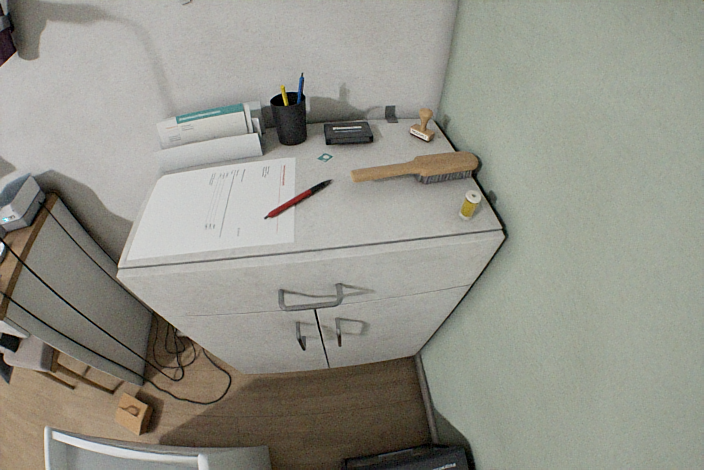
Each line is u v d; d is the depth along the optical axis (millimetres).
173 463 376
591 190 253
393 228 426
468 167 476
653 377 149
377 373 1011
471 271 497
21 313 398
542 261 358
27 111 377
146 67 441
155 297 426
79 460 344
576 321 285
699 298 108
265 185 486
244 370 887
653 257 169
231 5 393
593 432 215
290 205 446
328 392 964
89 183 622
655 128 147
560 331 315
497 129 429
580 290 281
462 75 502
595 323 251
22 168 487
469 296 603
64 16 266
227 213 444
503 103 396
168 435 796
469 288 601
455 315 682
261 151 537
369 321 616
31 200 478
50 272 545
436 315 659
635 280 193
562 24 221
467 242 415
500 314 477
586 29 189
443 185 491
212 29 422
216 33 431
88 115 471
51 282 544
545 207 342
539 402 343
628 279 203
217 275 393
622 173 202
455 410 676
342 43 496
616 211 218
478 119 482
